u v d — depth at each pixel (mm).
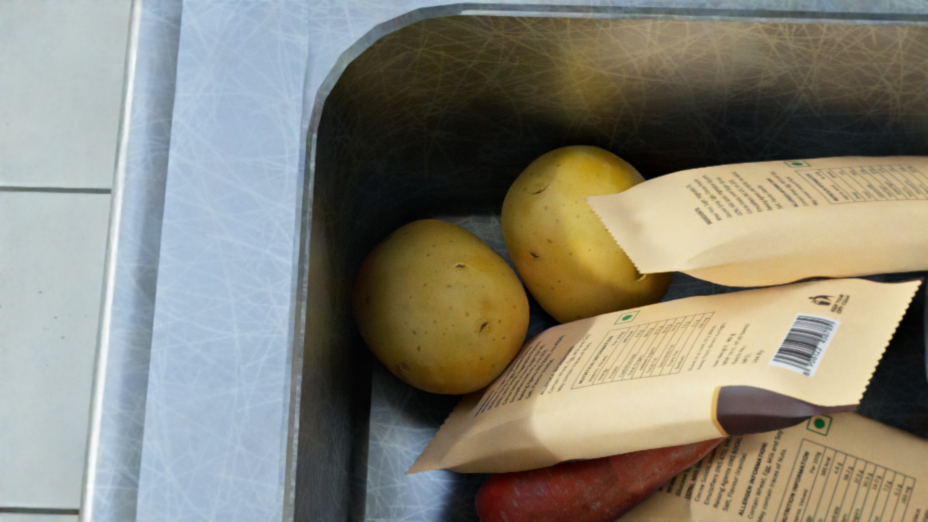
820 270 729
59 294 1601
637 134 797
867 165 770
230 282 686
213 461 663
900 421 818
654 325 749
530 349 783
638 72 758
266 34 721
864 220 726
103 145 1649
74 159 1644
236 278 687
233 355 677
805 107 776
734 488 781
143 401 670
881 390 823
